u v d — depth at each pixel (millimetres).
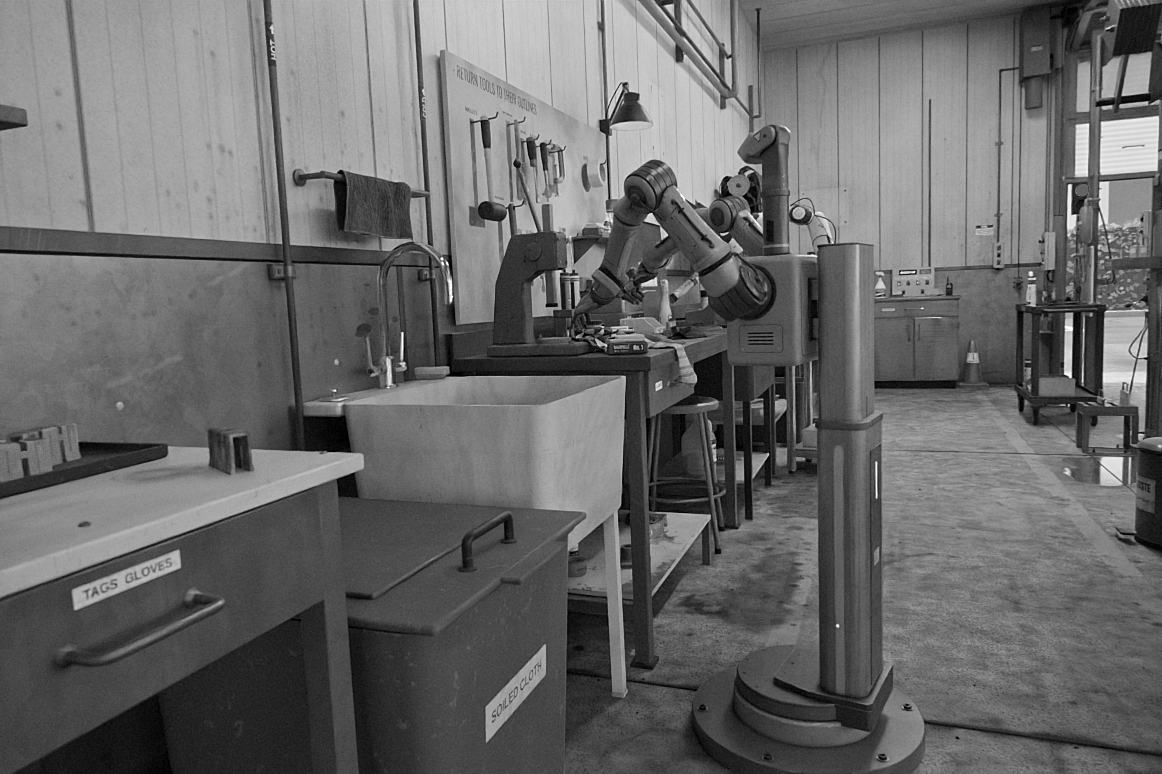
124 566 655
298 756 1114
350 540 1330
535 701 1330
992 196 8043
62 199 1282
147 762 1427
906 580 2895
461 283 2417
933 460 4816
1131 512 3599
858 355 1725
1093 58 6666
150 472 866
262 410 1692
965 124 8058
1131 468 4408
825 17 7672
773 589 2864
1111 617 2509
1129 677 2132
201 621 729
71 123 1297
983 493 4026
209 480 812
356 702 1061
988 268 8131
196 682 1164
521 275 2370
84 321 1317
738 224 2124
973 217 8125
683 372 2421
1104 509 3663
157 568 684
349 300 1967
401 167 2179
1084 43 7493
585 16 3517
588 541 2873
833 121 8499
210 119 1563
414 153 2239
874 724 1775
